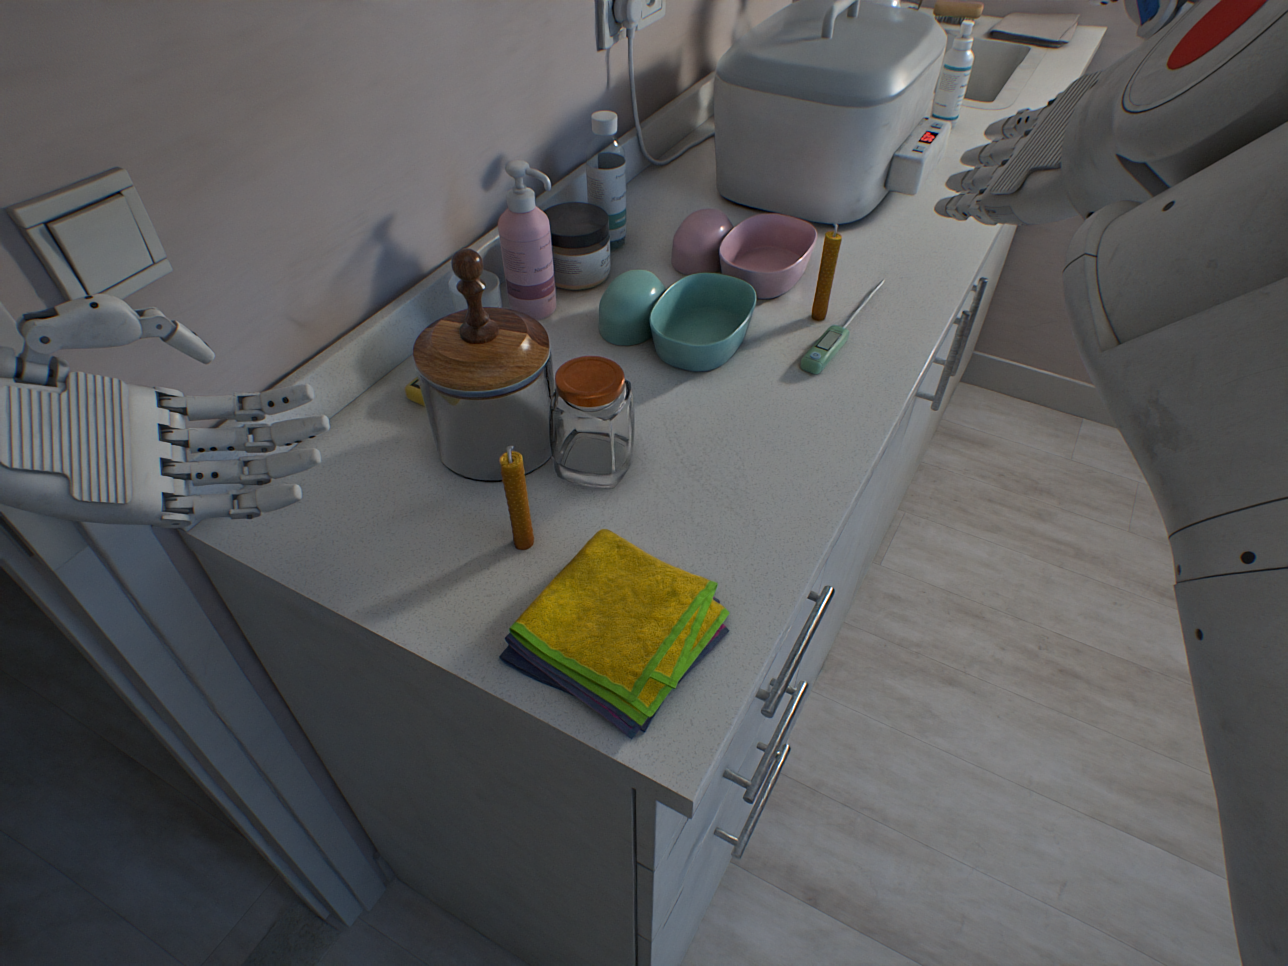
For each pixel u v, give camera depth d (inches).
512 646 24.47
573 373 27.90
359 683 29.98
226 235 26.86
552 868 33.12
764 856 54.99
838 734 61.10
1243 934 10.35
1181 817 56.54
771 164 41.62
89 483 16.09
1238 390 9.94
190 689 32.69
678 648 24.11
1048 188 16.23
